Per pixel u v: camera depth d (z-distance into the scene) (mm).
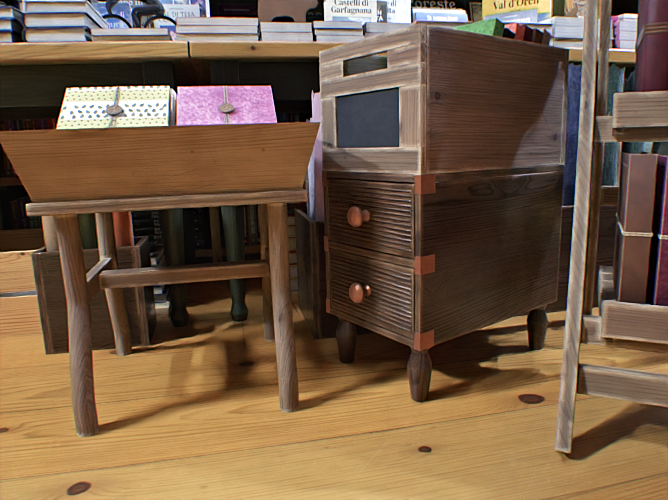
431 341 812
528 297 958
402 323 823
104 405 856
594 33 761
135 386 924
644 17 713
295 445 730
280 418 804
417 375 827
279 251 812
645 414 775
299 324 1228
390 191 805
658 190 681
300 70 1187
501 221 877
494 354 1021
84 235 1099
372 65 966
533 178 915
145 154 722
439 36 733
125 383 937
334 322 1131
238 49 1090
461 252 826
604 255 1257
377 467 674
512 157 871
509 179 874
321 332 1129
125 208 736
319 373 961
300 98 1198
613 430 736
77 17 1026
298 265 1305
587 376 683
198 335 1172
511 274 915
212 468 680
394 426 772
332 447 723
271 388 906
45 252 1040
